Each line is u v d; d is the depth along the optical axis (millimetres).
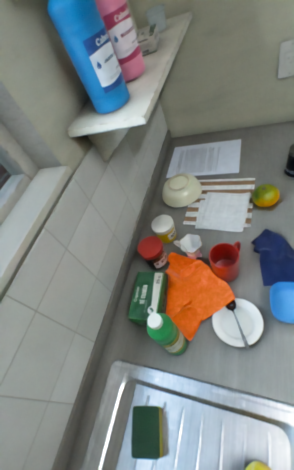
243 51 866
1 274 416
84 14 415
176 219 912
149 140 997
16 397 460
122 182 806
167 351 626
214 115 1083
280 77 893
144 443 533
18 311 460
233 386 564
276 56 853
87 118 570
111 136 624
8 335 442
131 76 605
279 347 578
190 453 525
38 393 508
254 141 1016
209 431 535
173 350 595
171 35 720
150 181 1009
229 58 894
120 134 612
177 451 531
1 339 430
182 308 702
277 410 513
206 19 820
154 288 697
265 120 1043
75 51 454
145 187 973
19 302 462
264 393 538
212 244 800
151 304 671
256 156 963
